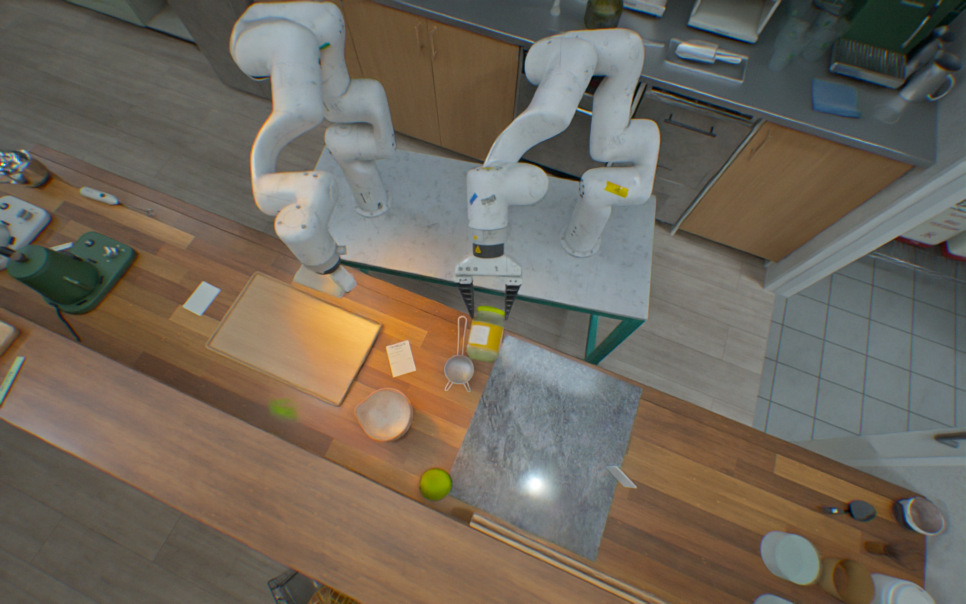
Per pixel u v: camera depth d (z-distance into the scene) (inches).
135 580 66.94
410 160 56.30
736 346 82.20
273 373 43.52
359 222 52.72
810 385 79.60
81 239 48.03
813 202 69.24
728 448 41.62
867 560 38.25
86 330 45.19
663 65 60.55
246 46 29.02
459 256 51.16
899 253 90.17
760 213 75.54
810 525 39.23
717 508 39.65
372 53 78.39
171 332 45.23
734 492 40.17
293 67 29.14
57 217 50.21
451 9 64.31
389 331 45.57
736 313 84.71
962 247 79.39
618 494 39.98
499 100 76.33
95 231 49.58
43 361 35.82
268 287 47.01
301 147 98.48
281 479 32.71
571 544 38.34
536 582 30.43
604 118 38.03
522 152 35.30
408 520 31.78
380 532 31.47
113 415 34.29
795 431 76.51
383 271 51.90
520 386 43.49
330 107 39.33
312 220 28.74
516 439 41.59
